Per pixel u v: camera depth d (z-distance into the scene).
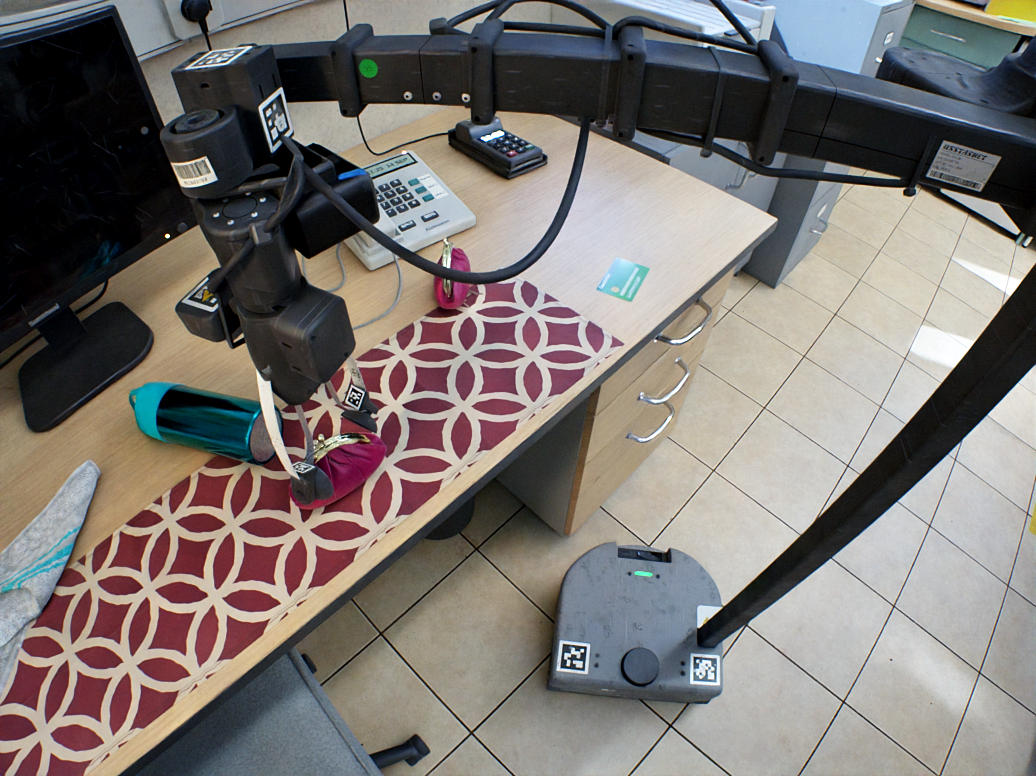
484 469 0.575
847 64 1.254
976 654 1.081
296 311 0.325
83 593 0.469
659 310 0.728
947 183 0.272
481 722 1.054
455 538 1.315
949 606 1.165
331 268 0.781
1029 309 0.302
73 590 0.469
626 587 1.081
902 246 2.126
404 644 1.153
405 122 1.095
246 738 0.636
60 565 0.471
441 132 1.053
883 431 1.511
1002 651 1.078
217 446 0.532
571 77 0.276
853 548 1.283
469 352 0.675
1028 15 1.778
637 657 0.978
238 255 0.268
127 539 0.510
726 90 0.265
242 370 0.658
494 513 1.358
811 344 1.732
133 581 0.482
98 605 0.463
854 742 0.989
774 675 1.099
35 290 0.537
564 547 1.302
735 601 0.846
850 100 0.251
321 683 1.092
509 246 0.811
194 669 0.435
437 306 0.729
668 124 0.287
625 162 0.980
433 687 1.097
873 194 2.396
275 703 0.667
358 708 1.063
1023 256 2.166
